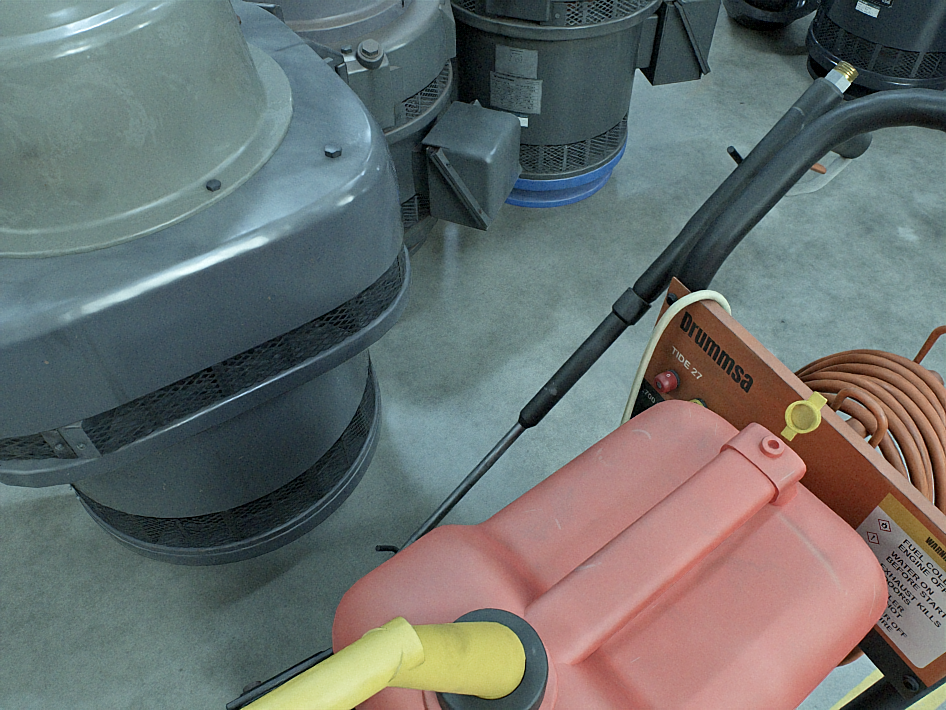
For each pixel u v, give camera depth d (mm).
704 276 722
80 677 1253
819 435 639
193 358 859
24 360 751
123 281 769
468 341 1726
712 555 519
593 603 433
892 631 635
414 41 1429
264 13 1139
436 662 296
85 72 720
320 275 888
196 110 820
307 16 1378
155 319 798
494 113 1642
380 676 269
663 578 443
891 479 591
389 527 1430
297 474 1204
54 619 1318
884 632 644
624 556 450
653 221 1986
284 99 969
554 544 526
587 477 563
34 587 1356
